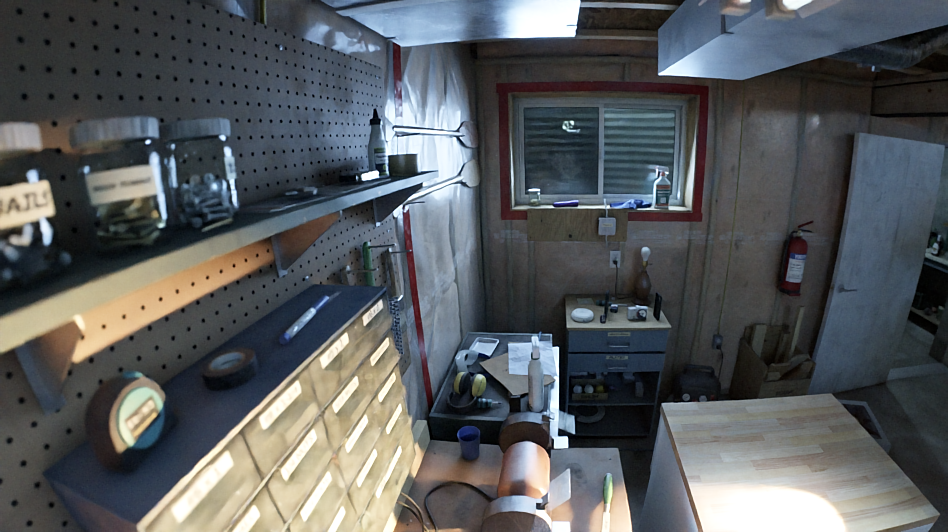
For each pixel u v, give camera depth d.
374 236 0.926
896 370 2.719
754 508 0.882
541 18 0.839
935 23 0.525
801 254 2.227
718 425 1.231
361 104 0.827
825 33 0.740
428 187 1.389
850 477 0.909
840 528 0.759
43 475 0.192
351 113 0.785
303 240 0.556
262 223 0.355
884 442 1.778
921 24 0.550
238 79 0.452
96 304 0.181
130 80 0.290
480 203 2.601
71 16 0.212
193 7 0.353
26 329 0.133
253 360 0.380
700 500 0.938
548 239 2.497
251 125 0.490
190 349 0.388
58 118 0.221
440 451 1.207
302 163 0.625
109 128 0.206
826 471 0.953
